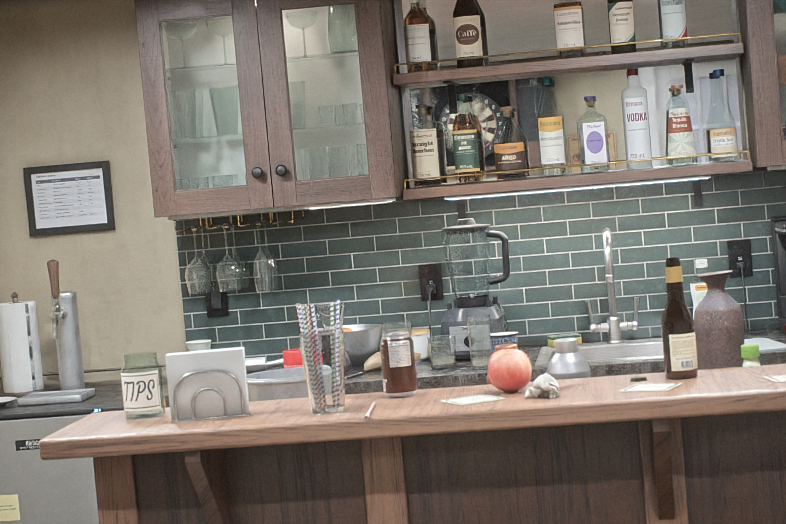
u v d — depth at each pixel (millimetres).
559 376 3762
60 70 6004
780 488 3547
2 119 6036
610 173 5603
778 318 5725
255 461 3663
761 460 3548
